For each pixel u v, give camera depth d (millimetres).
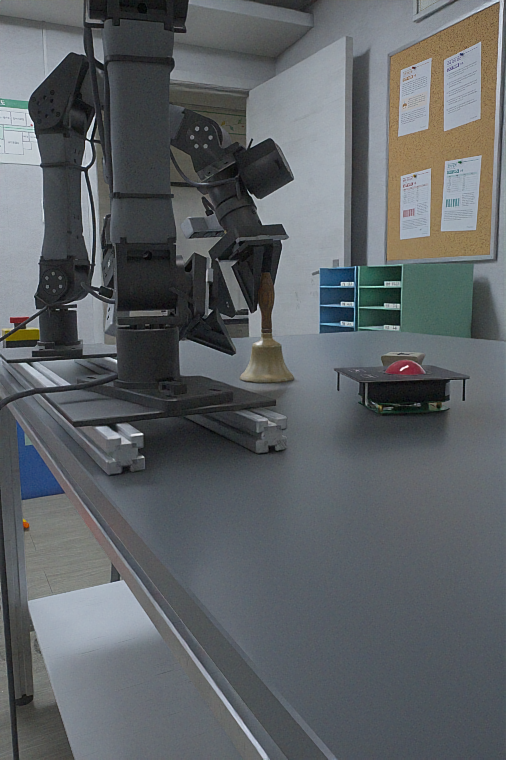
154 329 606
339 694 228
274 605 291
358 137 3031
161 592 345
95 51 3252
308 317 3264
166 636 377
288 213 3356
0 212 3151
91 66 590
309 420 678
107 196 4980
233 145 923
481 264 2407
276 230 954
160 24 564
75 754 1029
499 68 2247
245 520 395
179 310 622
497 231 2326
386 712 218
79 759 1018
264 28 3302
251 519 397
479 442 577
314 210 3143
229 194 943
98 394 641
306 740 211
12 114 3118
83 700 1162
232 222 939
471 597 296
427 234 2639
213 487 460
